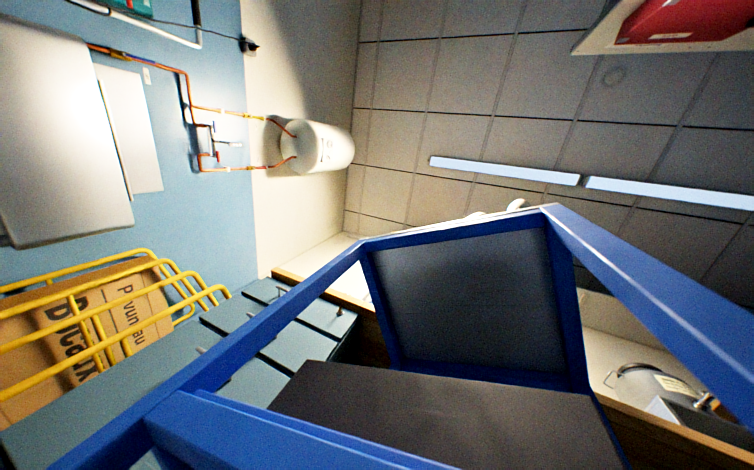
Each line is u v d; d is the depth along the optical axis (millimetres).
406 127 2394
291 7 1558
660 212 1789
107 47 878
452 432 176
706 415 844
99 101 592
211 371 254
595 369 1414
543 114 1913
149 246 1161
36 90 506
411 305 633
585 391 465
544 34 1777
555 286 452
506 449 157
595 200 1951
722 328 129
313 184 2276
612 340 1672
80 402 481
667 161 1698
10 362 745
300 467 125
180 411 194
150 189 1097
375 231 2906
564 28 1724
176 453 182
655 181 1753
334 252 2497
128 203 694
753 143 1516
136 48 948
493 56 1941
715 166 1610
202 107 1188
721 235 1691
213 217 1428
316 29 1809
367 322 838
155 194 1130
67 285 837
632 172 1791
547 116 1906
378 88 2400
